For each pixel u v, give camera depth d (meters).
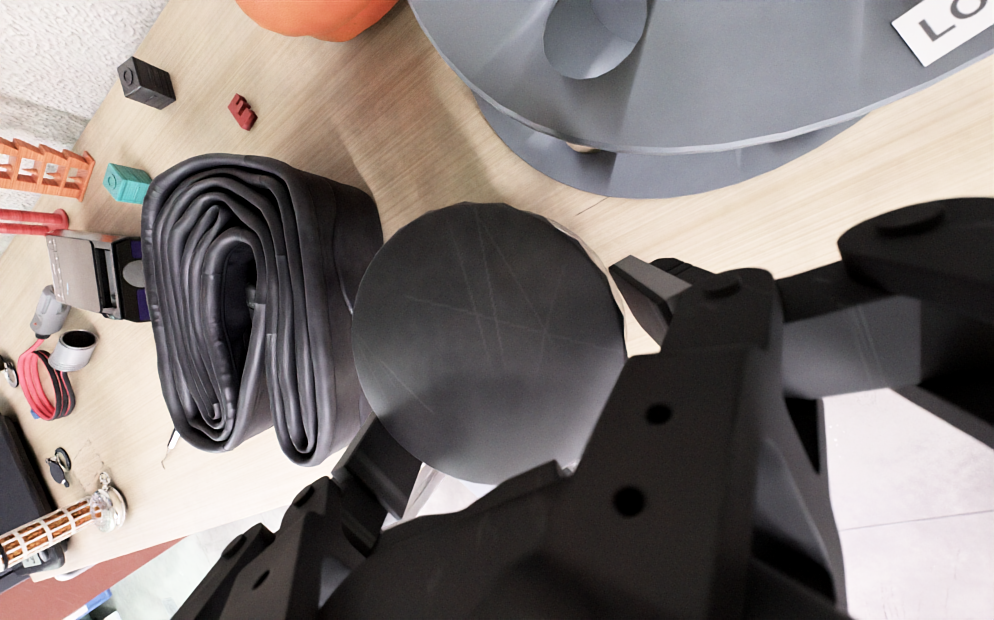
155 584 2.113
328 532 0.058
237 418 0.171
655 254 0.149
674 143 0.085
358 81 0.184
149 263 0.177
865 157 0.121
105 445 0.343
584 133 0.092
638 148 0.089
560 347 0.074
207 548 1.845
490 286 0.077
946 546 0.783
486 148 0.166
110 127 0.260
